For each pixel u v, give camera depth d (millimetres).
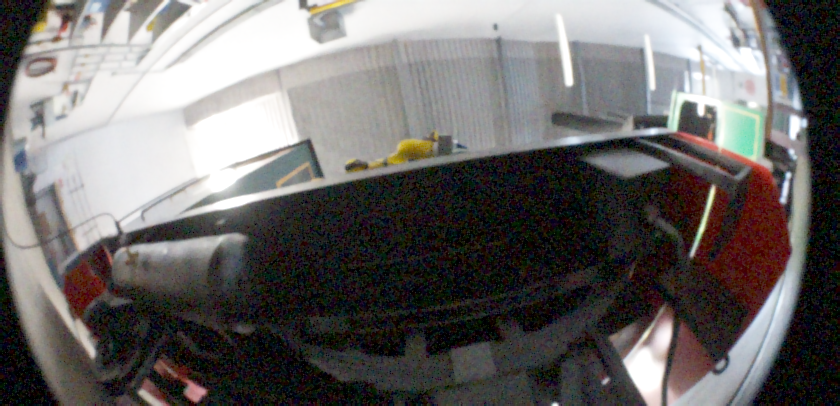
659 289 403
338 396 700
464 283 614
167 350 1001
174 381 1065
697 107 1765
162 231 687
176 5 926
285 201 631
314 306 619
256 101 5570
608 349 396
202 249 389
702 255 335
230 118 6523
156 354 489
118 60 968
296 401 661
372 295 637
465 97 6796
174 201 1198
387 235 667
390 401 445
